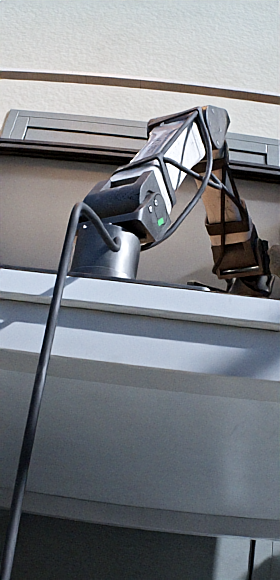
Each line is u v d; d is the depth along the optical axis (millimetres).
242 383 486
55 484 1241
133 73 2360
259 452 834
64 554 1483
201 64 2406
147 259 1758
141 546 1502
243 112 2273
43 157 1946
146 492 1189
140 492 1196
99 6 2593
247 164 1892
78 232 576
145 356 487
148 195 597
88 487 1219
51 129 2195
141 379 505
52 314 374
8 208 1843
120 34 2488
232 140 2188
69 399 723
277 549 1497
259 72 2399
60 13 2559
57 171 1917
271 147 2180
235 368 482
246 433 760
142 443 857
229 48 2469
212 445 826
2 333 494
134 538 1511
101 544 1501
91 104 2263
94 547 1496
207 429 762
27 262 1748
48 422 824
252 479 988
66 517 1355
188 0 2643
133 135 2181
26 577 1448
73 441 897
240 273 994
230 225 934
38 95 2282
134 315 504
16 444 968
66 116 2219
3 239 1786
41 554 1480
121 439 852
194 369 482
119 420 772
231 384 491
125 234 557
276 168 1888
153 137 759
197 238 1797
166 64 2396
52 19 2535
